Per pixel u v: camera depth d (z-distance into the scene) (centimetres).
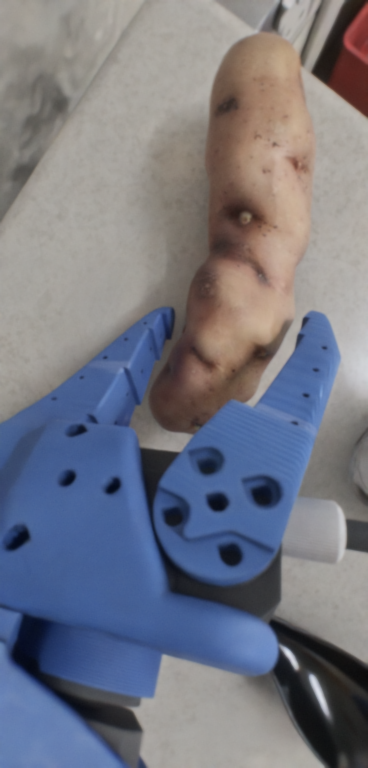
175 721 15.9
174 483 5.1
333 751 13.5
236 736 16.0
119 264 14.0
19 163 18.9
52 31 15.6
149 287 14.1
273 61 9.4
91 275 14.0
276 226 10.3
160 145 13.5
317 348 9.0
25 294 14.1
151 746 16.0
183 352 10.9
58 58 16.8
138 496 5.1
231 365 10.6
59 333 14.3
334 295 14.0
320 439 14.6
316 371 8.5
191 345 10.5
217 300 10.2
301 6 27.4
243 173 9.8
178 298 14.1
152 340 11.0
